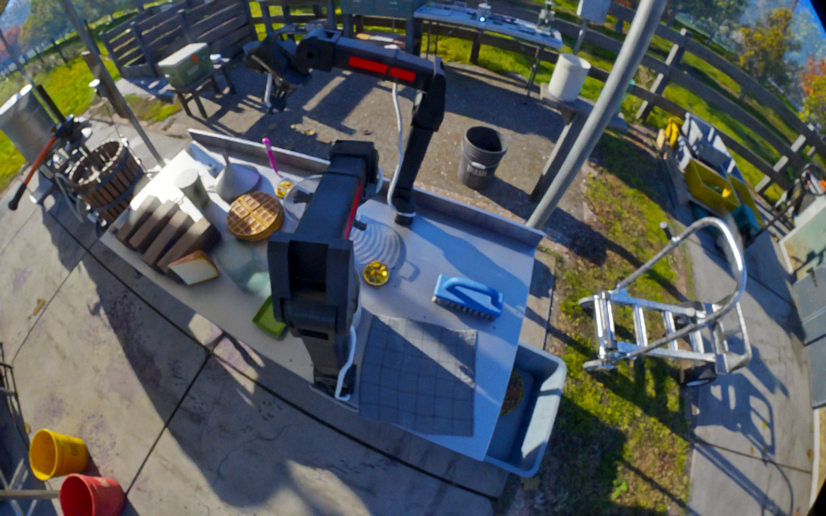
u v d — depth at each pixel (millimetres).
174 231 812
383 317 696
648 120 2496
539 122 2451
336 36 458
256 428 1316
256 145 1011
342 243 277
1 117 1468
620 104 2617
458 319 678
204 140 1142
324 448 1251
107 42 3743
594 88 2832
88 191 1140
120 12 14431
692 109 2681
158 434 1299
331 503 1111
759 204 1713
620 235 1698
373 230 837
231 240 862
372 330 681
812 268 869
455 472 1136
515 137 2330
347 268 274
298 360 659
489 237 793
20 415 1302
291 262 321
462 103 2654
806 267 974
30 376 1467
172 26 3762
